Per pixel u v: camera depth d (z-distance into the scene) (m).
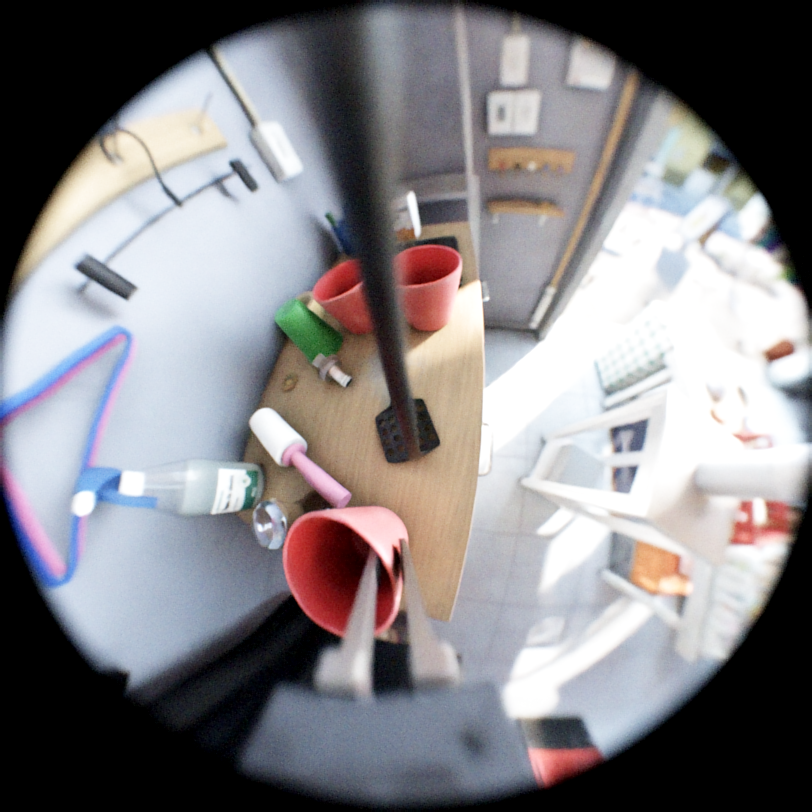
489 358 1.128
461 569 0.148
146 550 0.097
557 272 0.630
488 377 1.087
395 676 0.144
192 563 0.153
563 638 0.426
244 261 0.225
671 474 0.166
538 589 0.597
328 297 0.254
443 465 0.193
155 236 0.087
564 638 0.424
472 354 0.231
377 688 0.120
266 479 0.246
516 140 0.241
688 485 0.142
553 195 0.363
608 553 0.542
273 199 0.222
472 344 0.236
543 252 0.597
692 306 0.699
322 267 0.423
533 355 1.055
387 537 0.117
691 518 0.119
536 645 0.455
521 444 0.905
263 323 0.301
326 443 0.240
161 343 0.138
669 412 0.199
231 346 0.246
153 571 0.095
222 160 0.104
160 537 0.121
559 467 0.638
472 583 0.706
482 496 0.868
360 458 0.220
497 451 0.929
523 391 0.999
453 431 0.204
